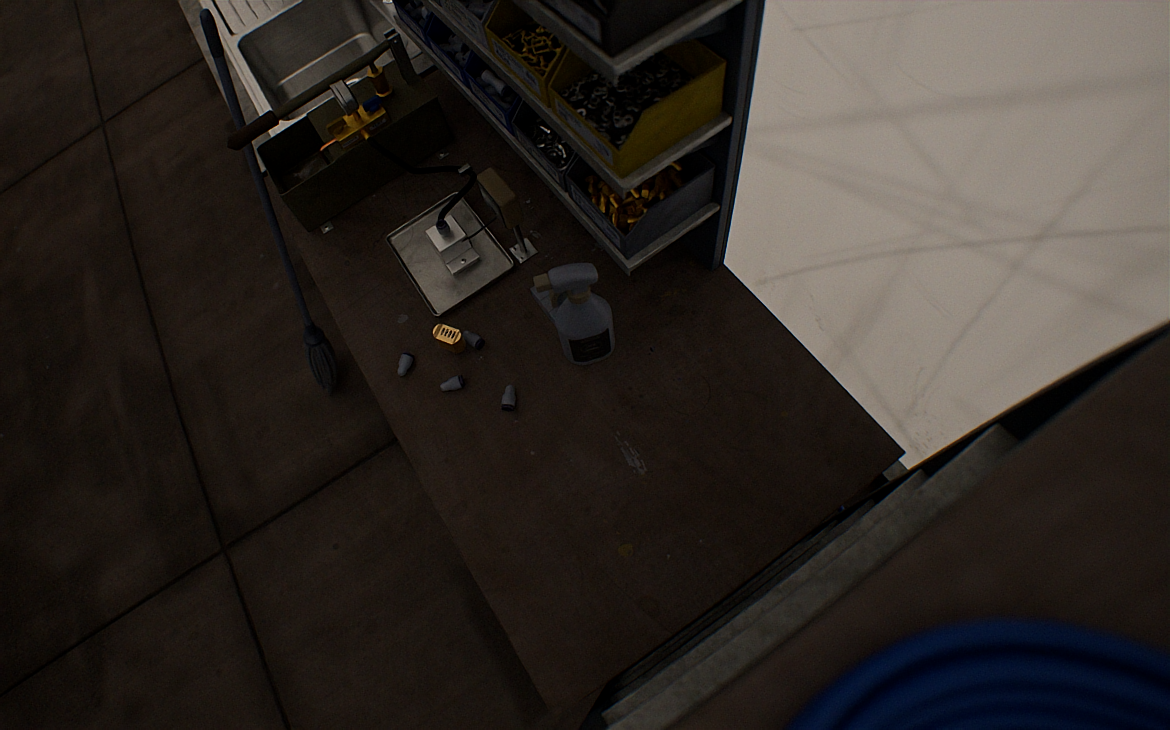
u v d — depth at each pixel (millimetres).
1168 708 272
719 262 1080
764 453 920
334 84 1178
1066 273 852
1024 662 287
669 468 945
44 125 3496
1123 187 725
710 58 719
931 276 1107
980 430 651
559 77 795
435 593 1758
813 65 1088
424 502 1902
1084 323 870
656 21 595
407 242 1271
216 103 3148
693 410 980
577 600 881
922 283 1141
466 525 974
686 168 934
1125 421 354
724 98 759
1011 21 732
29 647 1940
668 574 870
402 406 1102
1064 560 328
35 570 2077
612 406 1015
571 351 1017
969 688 289
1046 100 746
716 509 898
